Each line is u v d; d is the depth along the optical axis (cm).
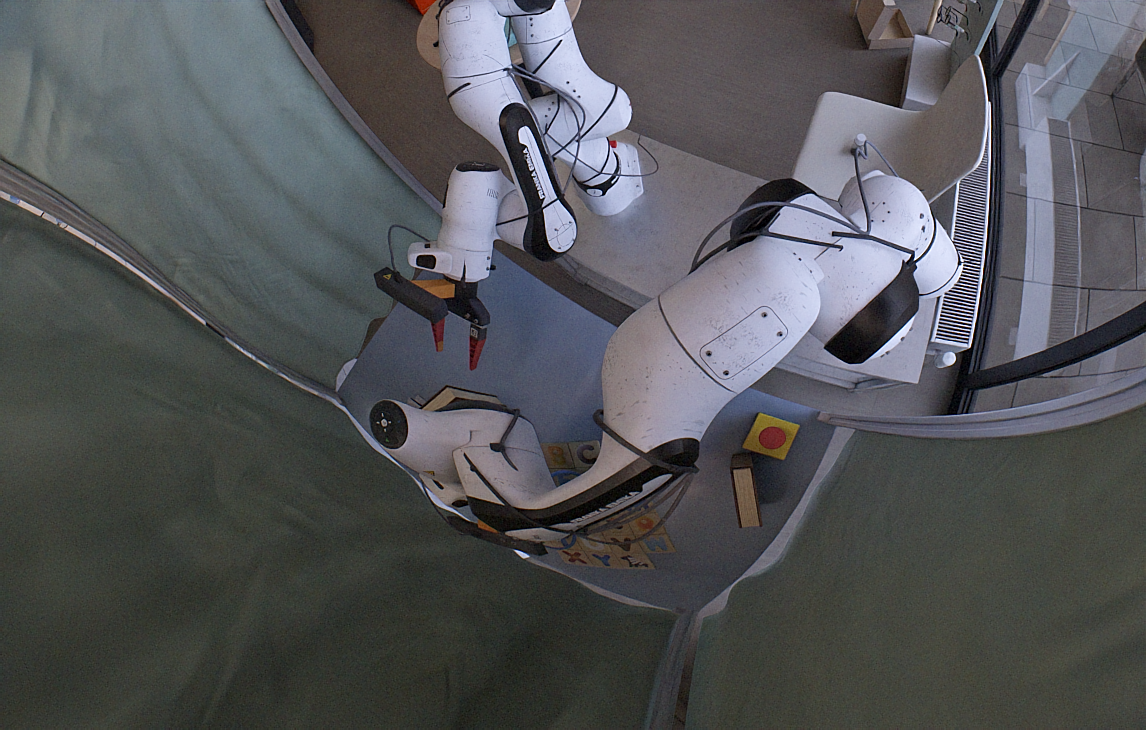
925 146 122.5
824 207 39.9
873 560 9.0
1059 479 5.5
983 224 116.0
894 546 10.0
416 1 247.4
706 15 252.3
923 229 39.5
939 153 113.0
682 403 22.2
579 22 248.7
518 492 14.8
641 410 21.4
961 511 9.9
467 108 53.4
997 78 193.5
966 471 14.7
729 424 48.2
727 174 107.6
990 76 197.1
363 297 49.9
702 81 211.3
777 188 41.2
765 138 183.6
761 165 172.6
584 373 54.3
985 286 115.3
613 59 224.0
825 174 120.8
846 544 15.1
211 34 27.2
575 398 50.2
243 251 26.2
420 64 218.3
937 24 240.9
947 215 126.0
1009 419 12.1
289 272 35.7
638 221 96.6
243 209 28.8
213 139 26.0
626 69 218.1
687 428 21.4
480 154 173.0
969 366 93.5
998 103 180.9
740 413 49.8
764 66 218.7
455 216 49.4
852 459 36.4
